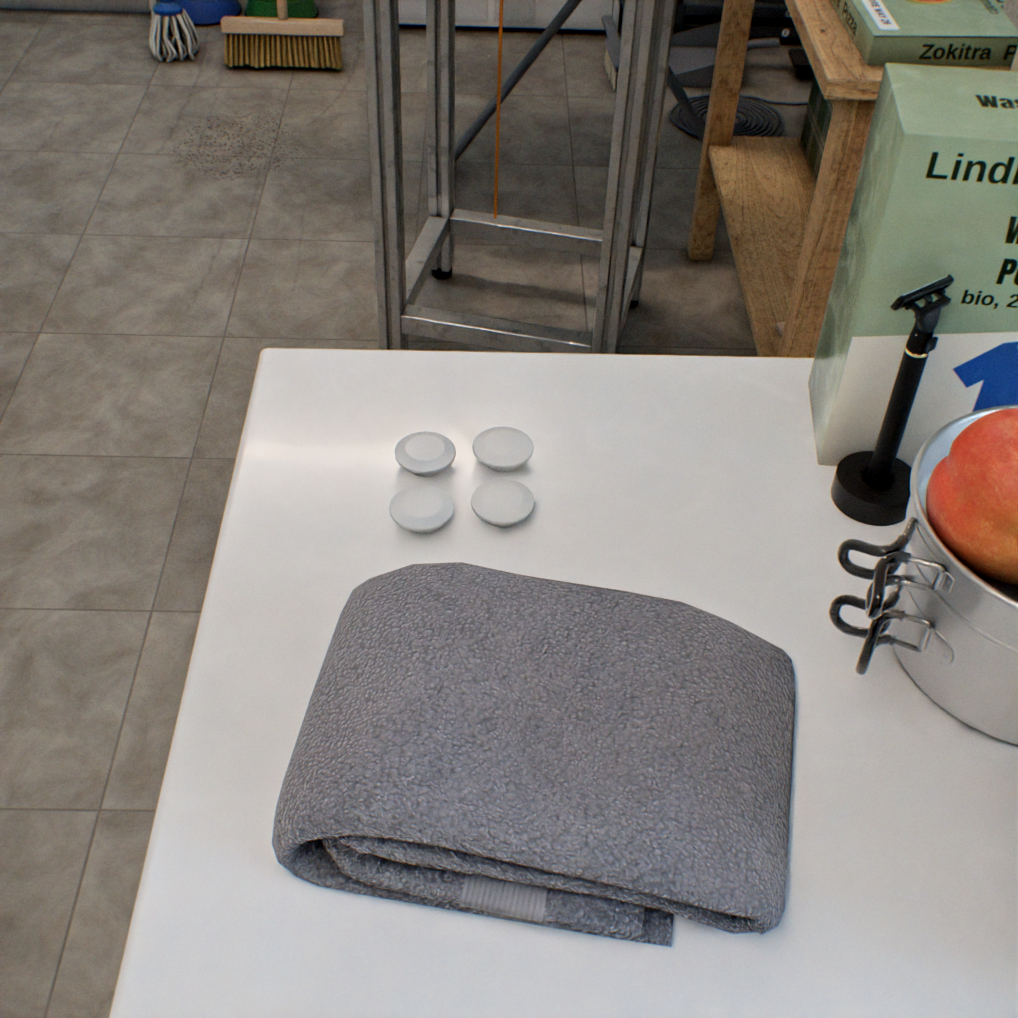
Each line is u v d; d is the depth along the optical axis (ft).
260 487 2.513
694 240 8.149
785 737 2.024
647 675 1.996
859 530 2.471
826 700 2.164
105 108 9.505
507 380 2.786
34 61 10.034
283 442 2.614
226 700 2.129
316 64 9.990
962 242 2.225
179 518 6.382
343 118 9.514
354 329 7.589
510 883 1.821
